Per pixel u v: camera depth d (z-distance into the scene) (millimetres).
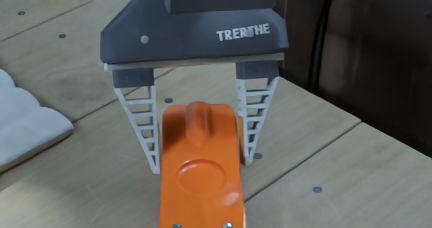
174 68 808
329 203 664
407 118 865
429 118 846
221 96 771
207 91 777
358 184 681
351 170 694
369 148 715
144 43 631
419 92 843
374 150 713
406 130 871
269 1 550
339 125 739
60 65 808
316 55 912
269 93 658
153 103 643
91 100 766
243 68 653
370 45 862
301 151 712
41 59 816
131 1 633
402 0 822
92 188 677
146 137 654
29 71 801
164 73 801
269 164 699
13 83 768
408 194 672
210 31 640
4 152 691
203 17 638
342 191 674
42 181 683
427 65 825
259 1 549
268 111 754
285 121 743
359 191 674
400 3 824
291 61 933
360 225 645
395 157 706
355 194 672
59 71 801
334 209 659
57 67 806
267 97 662
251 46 646
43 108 739
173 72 800
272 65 656
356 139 724
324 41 907
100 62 812
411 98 852
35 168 695
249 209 658
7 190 675
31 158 705
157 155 649
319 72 928
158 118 746
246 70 653
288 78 945
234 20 642
